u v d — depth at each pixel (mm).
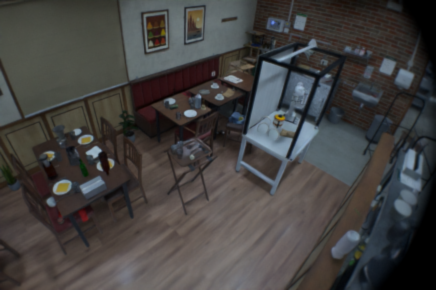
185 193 2973
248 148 3719
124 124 3457
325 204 2812
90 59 3012
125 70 3458
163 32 3600
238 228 2571
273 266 2203
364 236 1377
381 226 1094
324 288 1110
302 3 4135
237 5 4478
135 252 2328
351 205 1557
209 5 3989
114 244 2392
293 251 2325
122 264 2218
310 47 2555
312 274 1181
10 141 2764
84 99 3218
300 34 4425
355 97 3802
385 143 2146
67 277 2072
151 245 2398
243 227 2580
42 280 2019
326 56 4181
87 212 2213
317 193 2963
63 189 2066
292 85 4414
